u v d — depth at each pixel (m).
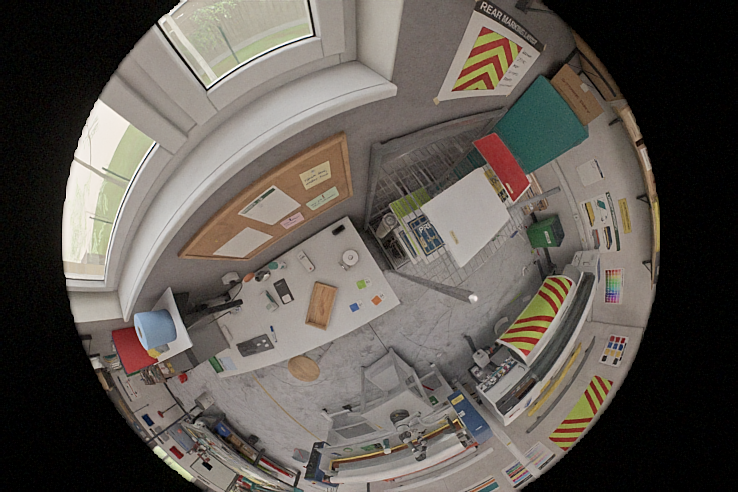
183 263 0.415
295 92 0.281
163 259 0.306
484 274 1.971
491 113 0.580
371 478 0.413
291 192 0.520
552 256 1.833
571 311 0.903
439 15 0.099
